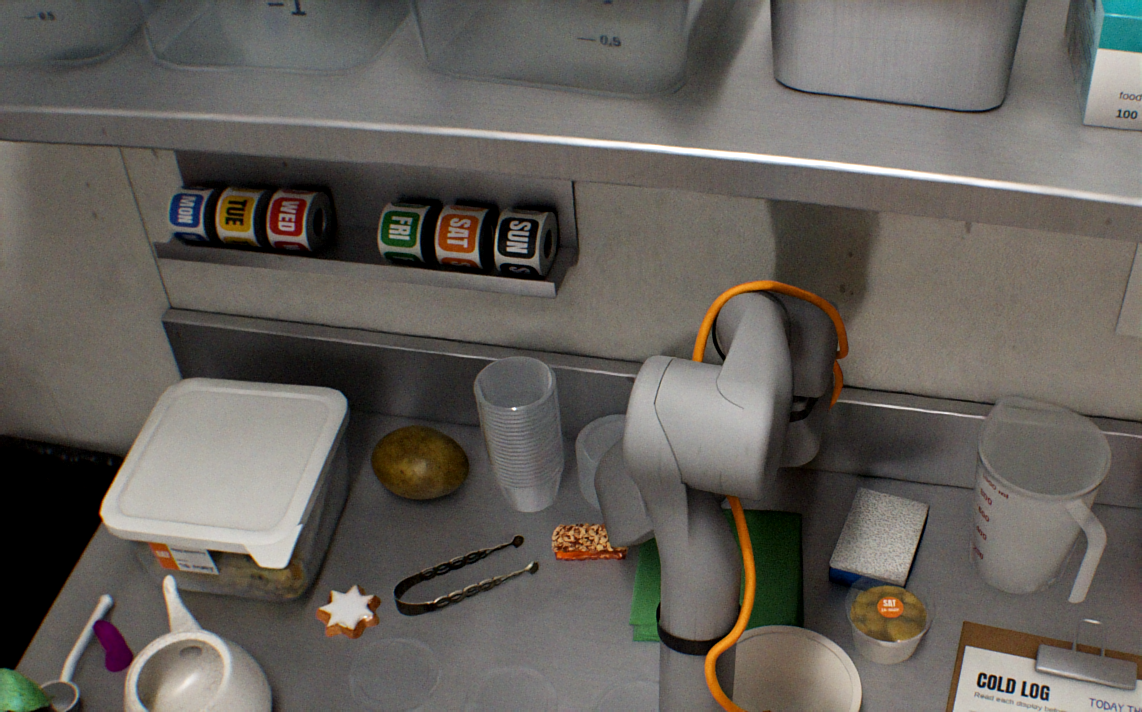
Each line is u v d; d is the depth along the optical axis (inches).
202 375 51.82
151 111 29.18
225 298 49.79
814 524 48.01
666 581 27.67
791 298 33.75
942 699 42.41
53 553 62.29
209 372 51.62
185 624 41.00
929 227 42.56
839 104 29.45
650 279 45.91
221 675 41.47
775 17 28.70
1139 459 47.05
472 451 50.31
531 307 47.68
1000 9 27.20
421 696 41.87
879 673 43.15
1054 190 27.18
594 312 47.38
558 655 43.34
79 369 54.39
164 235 47.90
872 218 42.67
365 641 43.41
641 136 28.24
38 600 63.13
